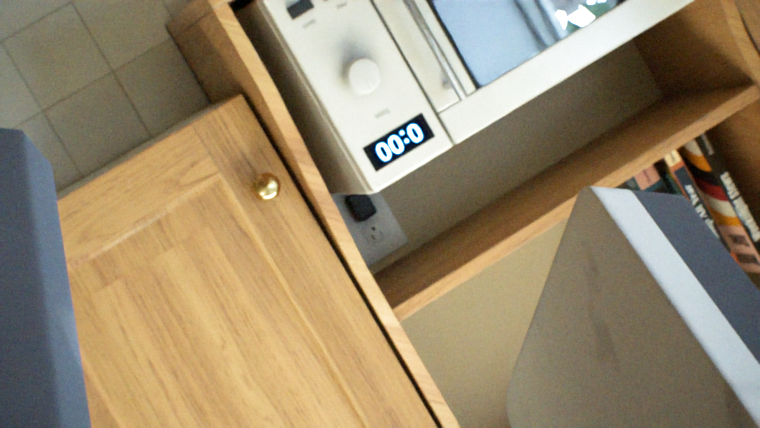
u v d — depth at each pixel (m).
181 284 2.153
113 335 2.135
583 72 2.600
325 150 2.245
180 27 2.363
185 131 2.153
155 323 2.146
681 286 0.112
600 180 2.272
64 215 2.122
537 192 2.438
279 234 2.177
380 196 2.530
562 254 0.126
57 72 2.440
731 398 0.101
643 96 2.620
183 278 2.153
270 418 2.175
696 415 0.105
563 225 2.593
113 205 2.135
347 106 2.114
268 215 2.174
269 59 2.249
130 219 2.139
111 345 2.136
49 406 0.086
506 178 2.575
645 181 2.403
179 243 2.152
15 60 2.428
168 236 2.152
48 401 0.086
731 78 2.378
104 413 2.131
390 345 2.243
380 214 2.530
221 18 2.074
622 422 0.114
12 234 0.099
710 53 2.395
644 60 2.618
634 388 0.113
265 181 2.141
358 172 2.140
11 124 2.426
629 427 0.113
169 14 2.472
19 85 2.429
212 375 2.160
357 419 2.204
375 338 2.202
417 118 2.132
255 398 2.171
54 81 2.439
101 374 2.139
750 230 2.428
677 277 0.113
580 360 0.121
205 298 2.159
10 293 0.094
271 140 2.204
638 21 2.192
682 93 2.557
